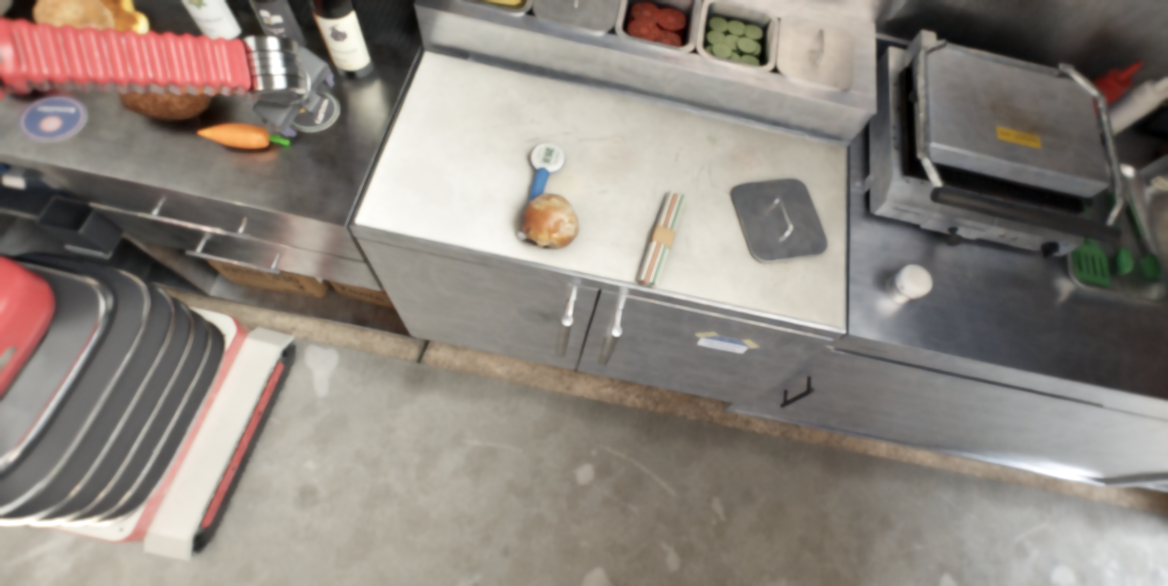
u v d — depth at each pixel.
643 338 1.311
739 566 1.752
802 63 1.189
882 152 1.192
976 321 1.144
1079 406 1.282
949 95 1.120
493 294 1.227
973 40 1.280
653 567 1.720
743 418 1.935
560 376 1.910
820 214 1.180
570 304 1.167
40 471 1.098
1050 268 1.218
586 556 1.709
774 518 1.819
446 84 1.184
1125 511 1.977
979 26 1.248
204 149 1.072
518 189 1.111
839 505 1.861
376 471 1.724
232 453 1.561
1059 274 1.215
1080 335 1.163
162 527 1.465
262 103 0.927
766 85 1.162
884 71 1.264
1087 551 1.907
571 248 1.078
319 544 1.631
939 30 1.273
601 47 1.144
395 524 1.676
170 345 1.354
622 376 1.615
